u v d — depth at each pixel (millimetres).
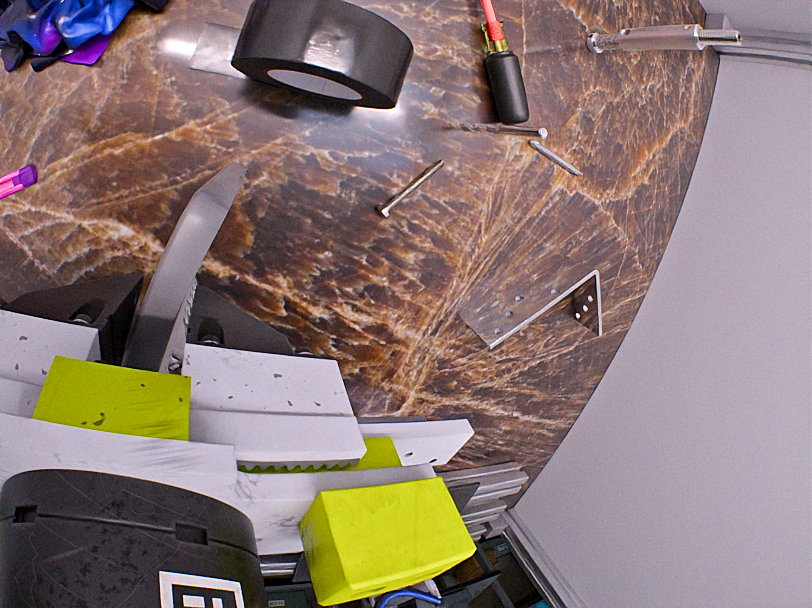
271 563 383
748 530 257
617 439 487
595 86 303
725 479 314
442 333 361
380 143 259
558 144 317
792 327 276
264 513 61
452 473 475
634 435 462
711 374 374
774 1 193
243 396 75
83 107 164
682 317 430
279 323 291
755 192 333
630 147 355
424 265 319
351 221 278
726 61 349
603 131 331
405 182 280
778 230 302
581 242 384
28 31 96
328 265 286
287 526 68
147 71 174
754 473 280
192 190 222
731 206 369
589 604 420
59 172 173
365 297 311
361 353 334
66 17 109
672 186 417
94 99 165
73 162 176
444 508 69
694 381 395
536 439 538
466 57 251
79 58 144
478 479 487
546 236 359
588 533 479
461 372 396
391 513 63
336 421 81
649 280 481
